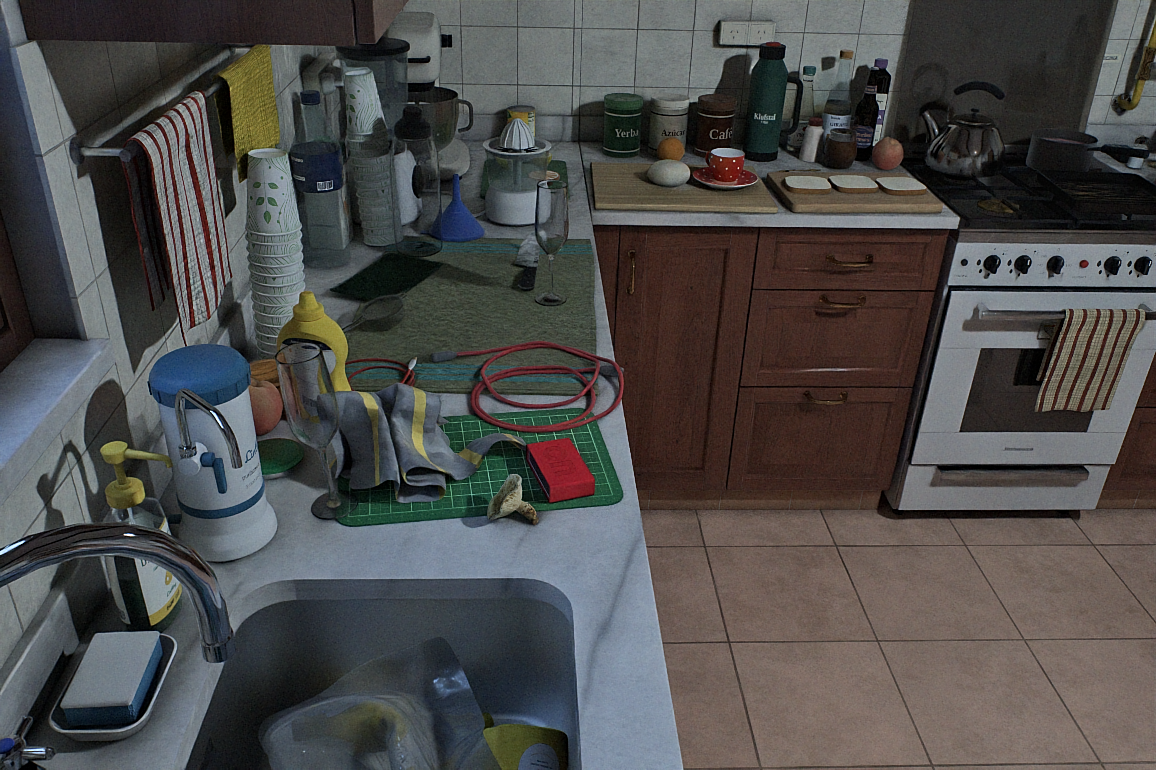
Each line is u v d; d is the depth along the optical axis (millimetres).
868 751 2006
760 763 1972
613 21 2565
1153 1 2594
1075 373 2356
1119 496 2753
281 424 1367
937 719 2085
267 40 929
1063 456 2558
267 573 1090
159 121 1077
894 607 2391
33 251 992
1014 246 2288
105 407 1077
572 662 1071
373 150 1873
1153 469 2656
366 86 1829
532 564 1115
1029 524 2703
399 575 1093
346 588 1092
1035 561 2561
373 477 1218
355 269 1864
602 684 959
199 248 1183
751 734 2036
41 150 933
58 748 875
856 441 2567
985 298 2321
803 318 2385
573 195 2291
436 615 1118
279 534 1151
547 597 1099
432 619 1121
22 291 1010
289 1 913
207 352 1049
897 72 2659
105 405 1077
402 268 1838
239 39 928
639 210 2207
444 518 1184
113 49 1094
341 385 1350
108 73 1081
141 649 926
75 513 1006
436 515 1187
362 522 1171
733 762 1973
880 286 2347
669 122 2541
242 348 1551
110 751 874
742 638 2283
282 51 1849
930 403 2461
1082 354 2330
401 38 2202
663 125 2548
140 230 1067
